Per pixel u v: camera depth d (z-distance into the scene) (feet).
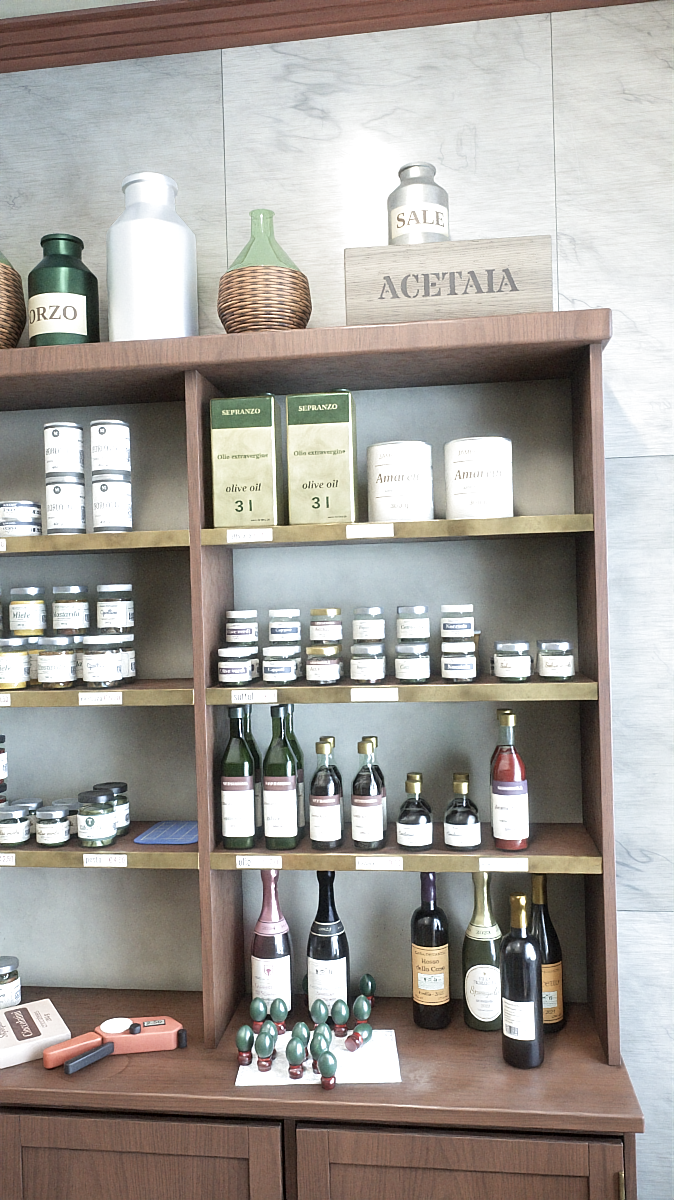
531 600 6.268
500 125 6.311
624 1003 6.259
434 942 5.900
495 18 6.306
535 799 6.278
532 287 5.550
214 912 5.799
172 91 6.618
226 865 5.715
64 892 6.736
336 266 6.472
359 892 6.445
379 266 5.640
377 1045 5.700
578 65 6.242
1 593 6.778
